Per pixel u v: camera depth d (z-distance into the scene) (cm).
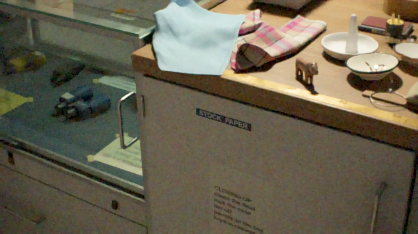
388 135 111.2
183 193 145.4
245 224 138.9
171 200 148.5
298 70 125.6
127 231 168.6
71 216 179.8
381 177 115.7
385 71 119.4
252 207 135.7
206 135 134.5
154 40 138.5
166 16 141.1
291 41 134.6
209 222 144.6
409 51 132.0
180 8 147.9
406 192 114.1
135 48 140.6
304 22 146.6
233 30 137.2
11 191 191.8
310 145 121.3
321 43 139.5
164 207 150.8
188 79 130.6
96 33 145.1
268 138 126.0
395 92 118.1
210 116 131.7
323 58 132.8
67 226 182.9
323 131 118.5
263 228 136.5
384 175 115.2
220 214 141.7
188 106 133.9
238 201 137.2
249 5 160.3
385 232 120.0
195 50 136.1
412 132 108.5
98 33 144.8
